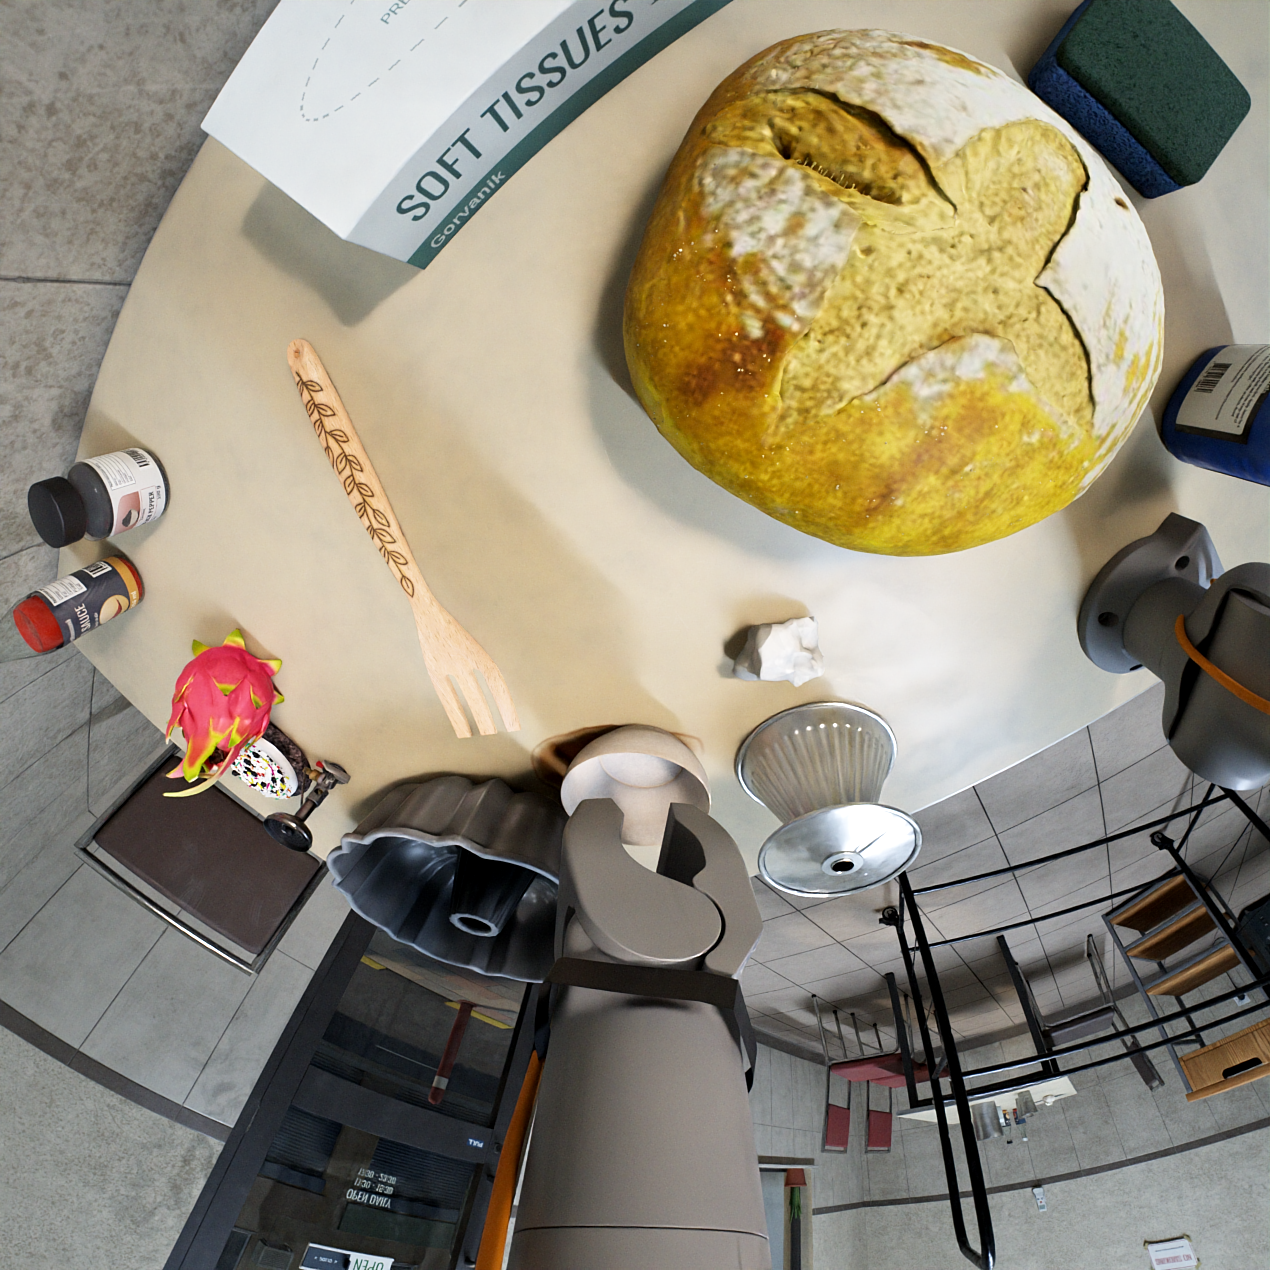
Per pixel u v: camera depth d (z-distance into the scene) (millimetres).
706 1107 96
